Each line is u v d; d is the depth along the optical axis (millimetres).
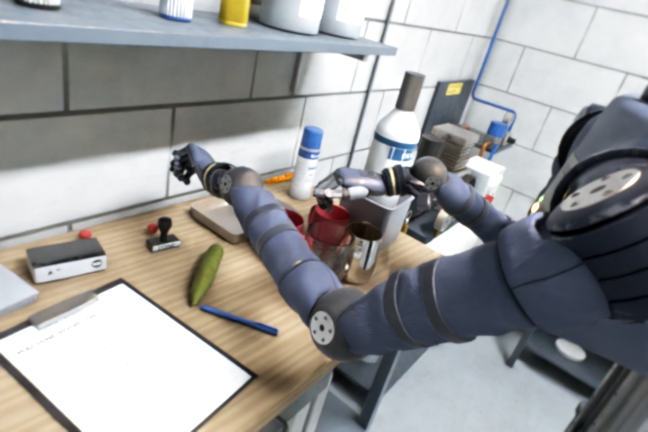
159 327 740
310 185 1265
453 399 1937
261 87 1161
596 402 684
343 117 1522
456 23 1865
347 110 1522
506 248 405
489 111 2385
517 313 405
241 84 1104
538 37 2169
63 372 629
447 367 2102
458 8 1818
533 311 388
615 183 364
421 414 1830
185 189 1115
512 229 418
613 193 347
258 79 1140
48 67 756
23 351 645
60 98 792
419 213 1492
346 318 537
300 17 900
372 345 524
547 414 1976
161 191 1060
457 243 1753
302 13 898
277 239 665
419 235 1477
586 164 443
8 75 716
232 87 1086
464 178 1621
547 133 2242
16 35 491
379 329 505
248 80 1115
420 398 1903
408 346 505
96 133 872
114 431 571
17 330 675
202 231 1026
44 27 508
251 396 665
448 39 1874
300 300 603
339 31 1025
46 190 846
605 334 497
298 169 1238
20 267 799
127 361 668
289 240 663
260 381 692
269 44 782
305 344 782
